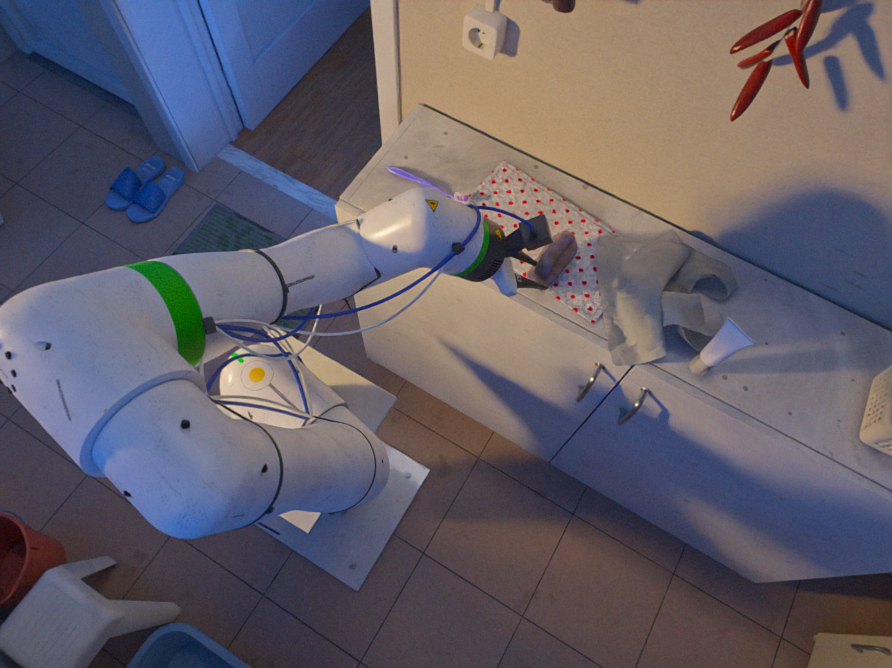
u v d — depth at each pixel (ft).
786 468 3.601
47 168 7.498
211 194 7.427
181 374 1.766
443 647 5.514
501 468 6.192
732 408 3.484
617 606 5.704
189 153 7.249
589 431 4.753
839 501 3.584
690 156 3.513
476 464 6.199
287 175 7.582
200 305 2.038
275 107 8.022
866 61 2.634
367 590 5.684
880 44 2.554
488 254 2.907
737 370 3.574
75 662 4.497
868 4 2.463
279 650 5.458
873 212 3.188
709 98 3.160
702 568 5.868
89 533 5.801
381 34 3.977
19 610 4.613
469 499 6.055
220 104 7.213
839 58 2.681
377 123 7.973
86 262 6.985
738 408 3.481
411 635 5.544
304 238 2.642
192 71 6.633
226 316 2.129
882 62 2.604
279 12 7.256
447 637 5.548
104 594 5.592
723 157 3.402
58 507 5.887
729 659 5.556
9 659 4.892
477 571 5.785
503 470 6.184
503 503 6.051
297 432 2.252
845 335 3.693
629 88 3.365
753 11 2.712
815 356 3.629
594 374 3.771
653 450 4.401
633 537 5.962
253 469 1.713
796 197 3.360
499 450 6.266
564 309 3.698
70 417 1.619
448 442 6.282
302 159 7.691
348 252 2.716
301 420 2.901
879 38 2.539
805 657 5.585
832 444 3.412
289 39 7.589
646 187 3.882
